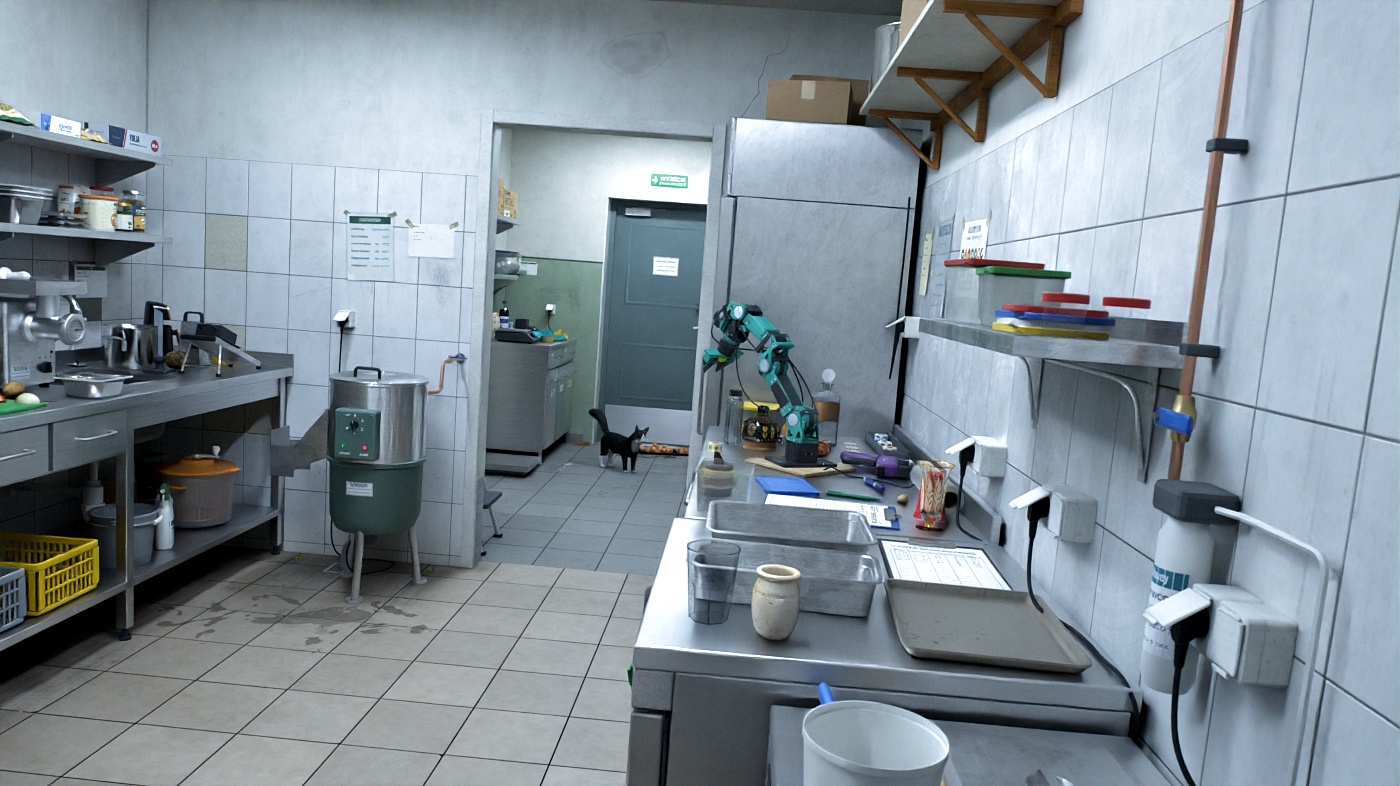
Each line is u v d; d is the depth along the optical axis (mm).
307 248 4288
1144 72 1522
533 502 5762
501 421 6818
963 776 1134
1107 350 1300
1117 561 1478
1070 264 1805
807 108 3401
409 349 4317
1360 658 897
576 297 7759
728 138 4142
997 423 2220
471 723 2912
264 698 2971
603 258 7710
